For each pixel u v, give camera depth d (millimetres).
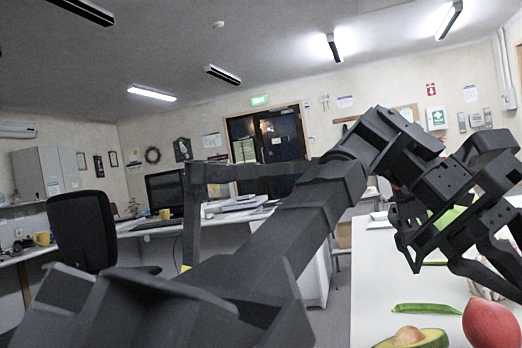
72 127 7044
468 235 359
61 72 4689
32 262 3151
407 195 619
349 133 339
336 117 7290
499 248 299
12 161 5659
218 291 191
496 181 284
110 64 4702
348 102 7220
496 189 285
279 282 179
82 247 2248
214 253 3408
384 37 5564
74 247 2269
